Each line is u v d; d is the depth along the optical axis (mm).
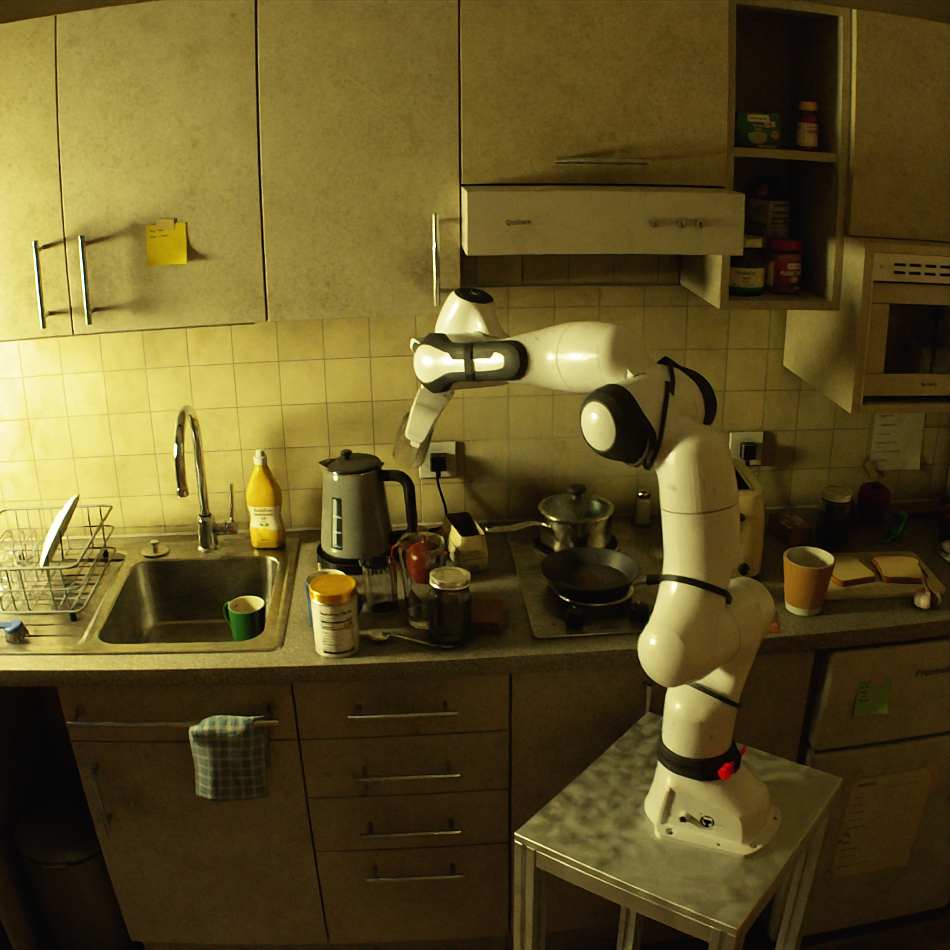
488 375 1550
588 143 1753
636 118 1743
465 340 1653
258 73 1666
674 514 1358
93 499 2214
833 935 2207
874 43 1720
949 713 1952
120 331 1836
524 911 1568
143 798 1857
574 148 1754
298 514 2280
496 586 2030
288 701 1803
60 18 1557
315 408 2194
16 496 2190
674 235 1721
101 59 1597
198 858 1924
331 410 2199
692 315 2203
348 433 2223
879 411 1923
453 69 1680
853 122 1782
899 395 1927
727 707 1435
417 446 1878
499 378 1540
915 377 1916
